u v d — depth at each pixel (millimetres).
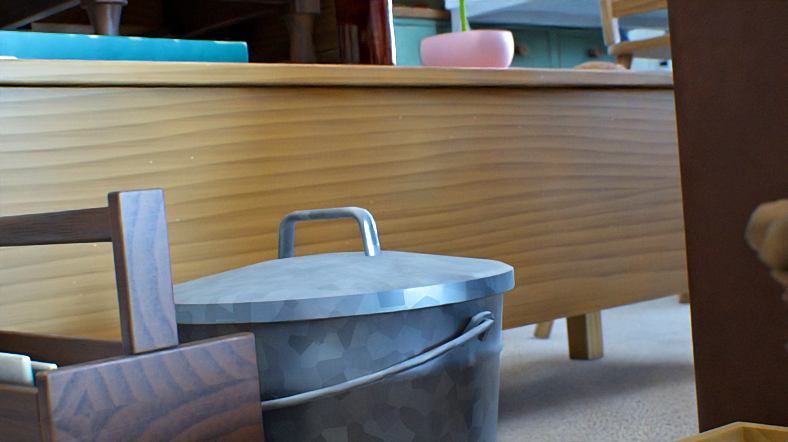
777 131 825
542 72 1463
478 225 1393
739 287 858
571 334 1978
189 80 1118
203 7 1943
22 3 1708
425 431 759
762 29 828
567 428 1435
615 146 1576
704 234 878
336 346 733
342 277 758
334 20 1845
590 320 1961
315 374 736
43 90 1031
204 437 618
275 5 1792
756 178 841
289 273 782
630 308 2670
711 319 879
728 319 867
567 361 1965
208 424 620
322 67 1227
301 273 778
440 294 746
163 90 1112
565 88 1511
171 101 1117
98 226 616
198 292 773
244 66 1161
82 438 571
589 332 1958
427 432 760
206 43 1232
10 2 1739
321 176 1236
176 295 780
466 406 782
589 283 1528
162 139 1109
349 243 1258
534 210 1461
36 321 1018
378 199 1288
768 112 830
